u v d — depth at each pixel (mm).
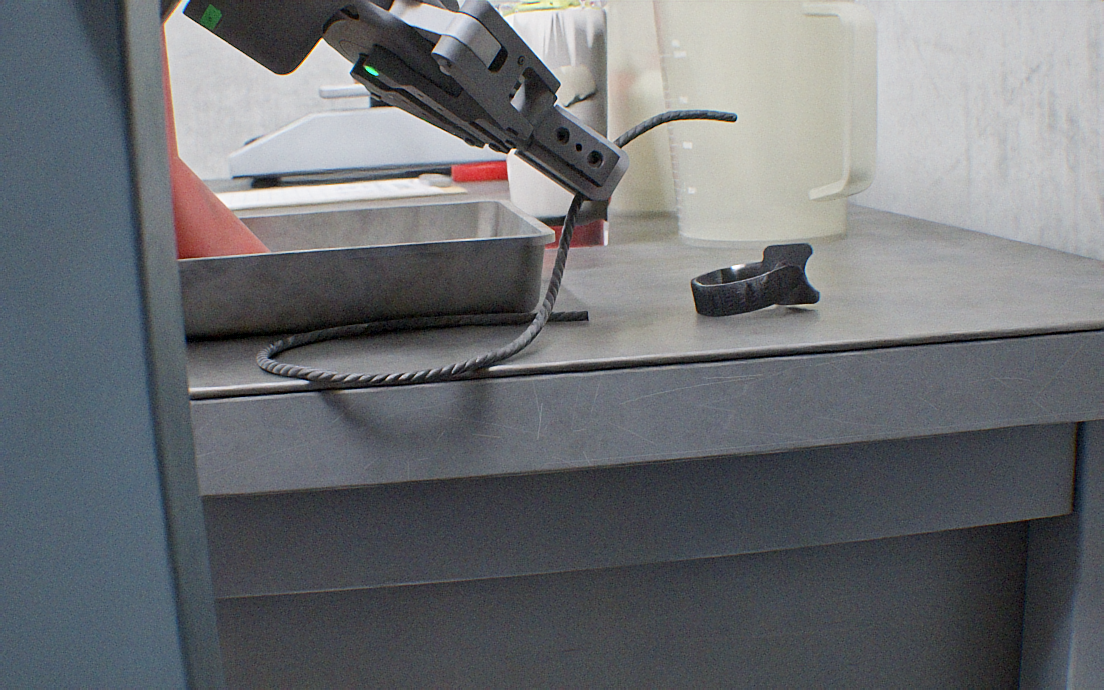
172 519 226
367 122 1601
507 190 1325
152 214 228
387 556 517
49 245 215
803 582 590
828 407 491
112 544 224
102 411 220
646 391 482
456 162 1623
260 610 563
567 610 579
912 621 600
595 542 525
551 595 577
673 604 584
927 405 496
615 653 585
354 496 511
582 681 585
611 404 481
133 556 225
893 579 595
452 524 517
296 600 564
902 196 951
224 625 562
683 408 485
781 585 589
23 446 220
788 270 549
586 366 477
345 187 1449
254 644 565
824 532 536
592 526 524
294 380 468
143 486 223
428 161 1618
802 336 498
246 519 508
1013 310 529
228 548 509
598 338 516
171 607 227
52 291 216
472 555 520
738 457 527
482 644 577
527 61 481
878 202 999
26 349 217
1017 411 501
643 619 584
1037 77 732
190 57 2007
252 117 2033
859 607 595
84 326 218
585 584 578
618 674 587
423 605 571
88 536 224
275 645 566
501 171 1485
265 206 1277
